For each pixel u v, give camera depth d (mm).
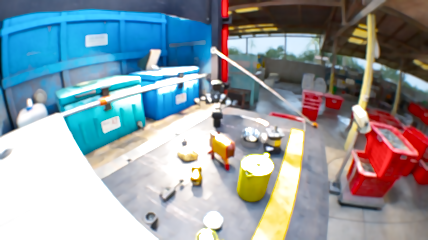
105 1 571
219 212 492
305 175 633
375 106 4043
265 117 1319
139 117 1090
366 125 833
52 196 100
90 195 122
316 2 2219
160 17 1617
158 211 485
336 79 6290
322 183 595
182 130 1107
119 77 1069
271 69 8166
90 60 1074
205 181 646
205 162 772
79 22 891
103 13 1050
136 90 945
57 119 308
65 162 162
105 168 675
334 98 3602
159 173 686
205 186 619
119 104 928
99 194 127
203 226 435
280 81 7841
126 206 484
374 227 594
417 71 2343
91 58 1077
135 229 100
